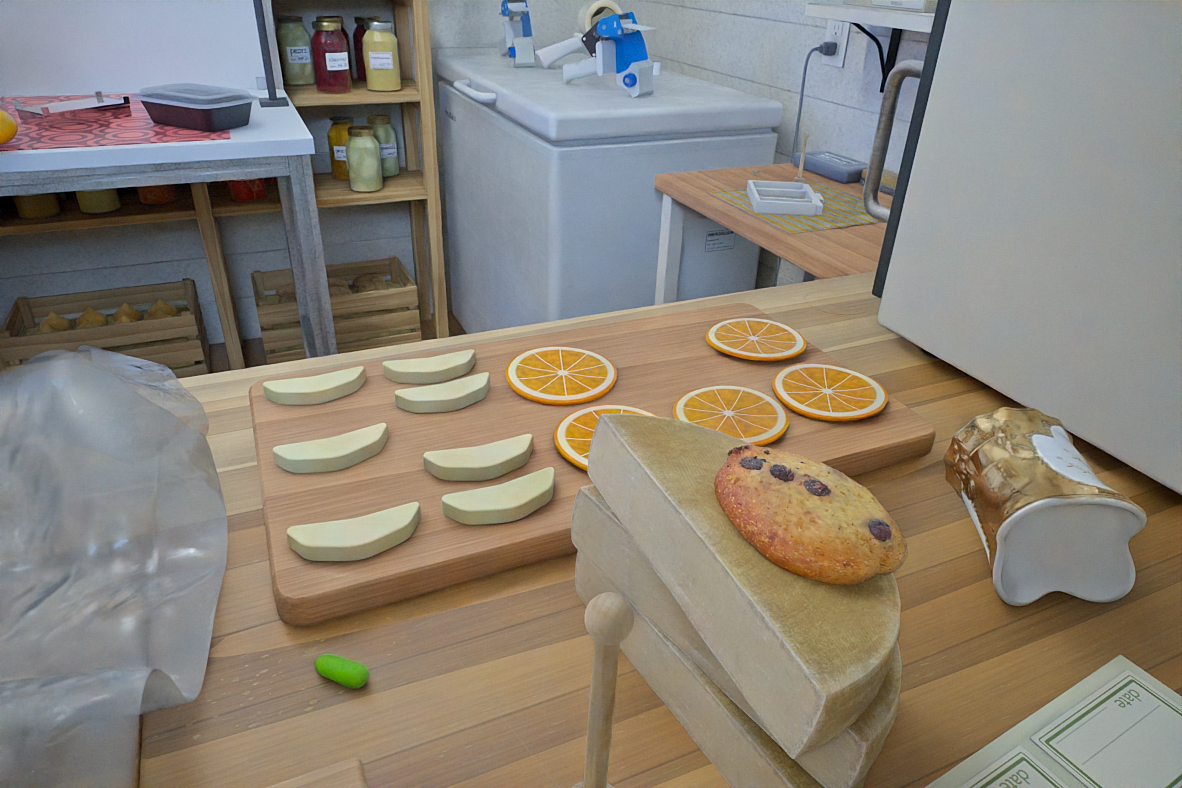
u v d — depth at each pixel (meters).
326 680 0.297
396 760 0.269
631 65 1.710
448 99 2.238
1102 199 0.407
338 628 0.320
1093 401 0.431
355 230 2.511
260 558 0.355
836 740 0.229
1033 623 0.335
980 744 0.282
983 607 0.343
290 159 1.476
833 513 0.249
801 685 0.205
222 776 0.262
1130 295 0.403
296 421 0.427
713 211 1.414
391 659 0.307
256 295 2.272
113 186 1.377
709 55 2.110
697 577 0.246
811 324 0.601
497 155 1.913
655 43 2.356
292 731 0.278
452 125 2.248
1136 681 0.308
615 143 1.644
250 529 0.372
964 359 0.506
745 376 0.489
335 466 0.386
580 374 0.477
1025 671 0.312
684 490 0.265
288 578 0.322
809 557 0.233
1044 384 0.457
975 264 0.486
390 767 0.267
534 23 2.440
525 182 1.761
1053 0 0.412
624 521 0.287
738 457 0.273
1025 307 0.459
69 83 1.762
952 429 0.472
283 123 1.567
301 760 0.268
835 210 1.399
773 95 1.894
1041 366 0.456
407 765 0.268
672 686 0.285
